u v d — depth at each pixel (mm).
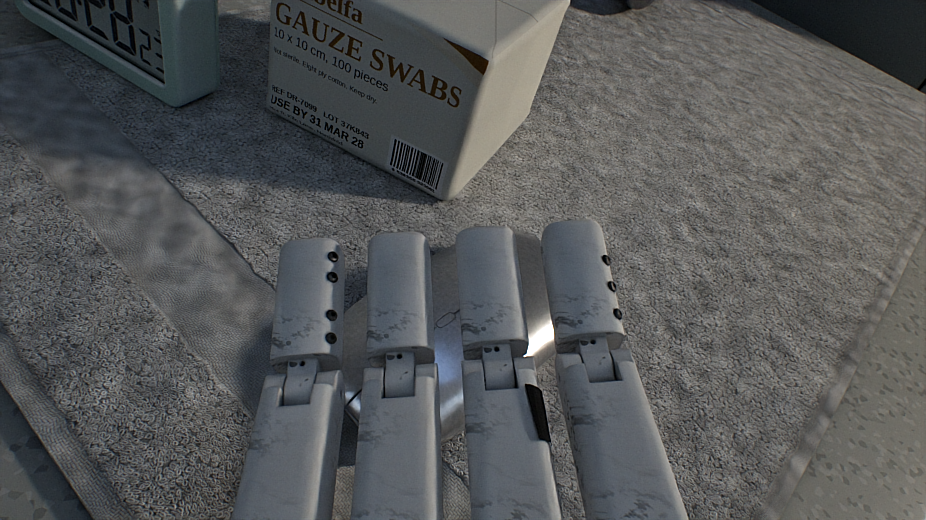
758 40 556
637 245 303
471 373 125
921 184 432
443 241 271
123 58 287
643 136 380
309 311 133
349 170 288
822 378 270
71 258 217
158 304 213
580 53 441
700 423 236
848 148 443
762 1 702
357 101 272
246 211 254
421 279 137
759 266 316
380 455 111
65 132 260
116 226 232
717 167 376
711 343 268
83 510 167
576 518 197
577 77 413
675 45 498
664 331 266
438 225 277
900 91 557
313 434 115
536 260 244
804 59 552
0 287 203
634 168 352
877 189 409
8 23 309
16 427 178
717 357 263
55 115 265
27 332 194
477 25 251
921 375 294
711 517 209
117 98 283
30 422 176
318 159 288
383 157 285
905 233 377
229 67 321
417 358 135
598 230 143
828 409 257
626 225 312
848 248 349
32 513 164
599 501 103
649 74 446
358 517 103
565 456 211
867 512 231
